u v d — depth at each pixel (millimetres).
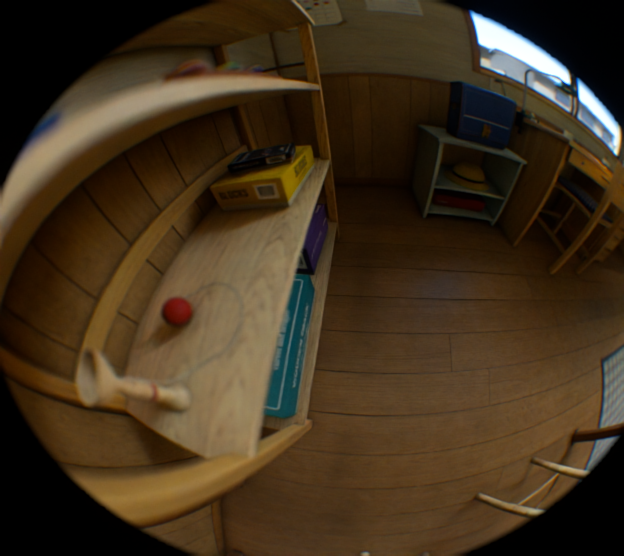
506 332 598
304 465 420
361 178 1204
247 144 544
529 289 684
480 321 646
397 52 395
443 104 637
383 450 434
